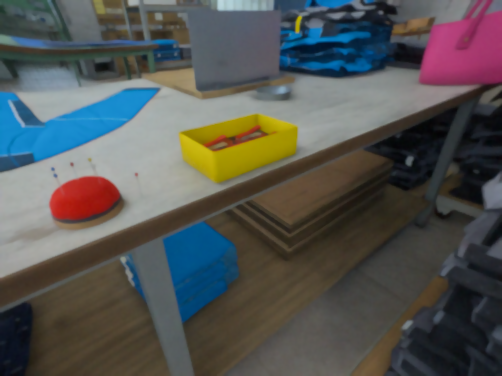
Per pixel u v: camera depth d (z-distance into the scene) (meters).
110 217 0.329
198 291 0.821
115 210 0.334
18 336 0.718
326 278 0.923
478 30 0.844
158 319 0.461
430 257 1.211
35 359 0.732
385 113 0.675
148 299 0.443
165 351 0.521
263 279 0.923
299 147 0.507
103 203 0.319
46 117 0.699
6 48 1.719
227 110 0.730
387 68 1.282
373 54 1.115
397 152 1.562
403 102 0.760
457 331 0.504
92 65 5.075
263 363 0.849
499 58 0.864
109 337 0.763
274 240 1.015
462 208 1.306
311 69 1.146
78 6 5.193
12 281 0.261
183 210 0.350
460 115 1.102
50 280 0.281
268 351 0.880
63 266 0.284
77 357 0.723
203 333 0.768
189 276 0.778
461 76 0.905
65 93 0.942
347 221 1.182
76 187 0.320
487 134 1.172
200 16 0.773
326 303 1.025
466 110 1.084
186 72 1.171
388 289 1.073
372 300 1.032
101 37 5.548
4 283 0.259
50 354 0.736
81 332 0.778
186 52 2.748
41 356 0.735
